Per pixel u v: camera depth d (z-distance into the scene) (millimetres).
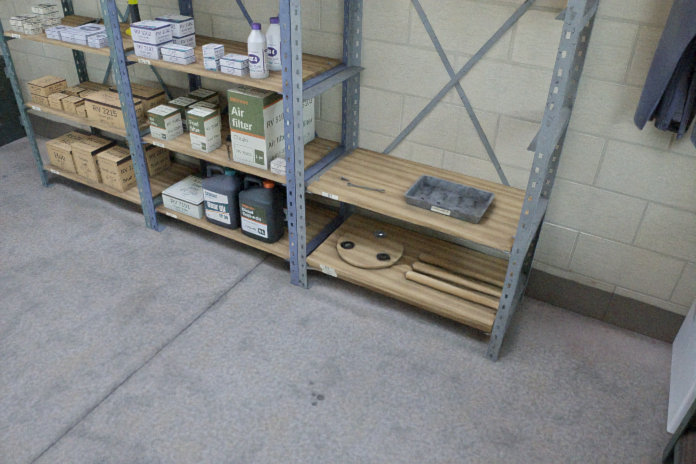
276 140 2226
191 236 2732
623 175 1937
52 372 1974
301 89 1896
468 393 1946
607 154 1930
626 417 1862
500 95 2019
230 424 1814
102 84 3080
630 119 1833
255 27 1939
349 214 2664
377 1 2072
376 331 2201
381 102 2281
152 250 2626
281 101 2176
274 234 2431
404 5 2028
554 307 2343
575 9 1356
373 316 2275
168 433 1776
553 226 2172
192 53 2178
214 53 2060
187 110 2500
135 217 2868
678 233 1937
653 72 1648
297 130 1994
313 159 2322
